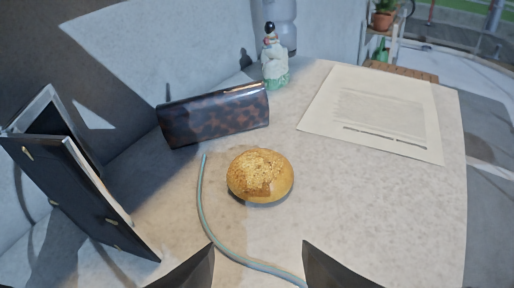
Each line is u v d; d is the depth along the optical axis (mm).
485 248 795
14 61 192
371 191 250
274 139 335
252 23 520
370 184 257
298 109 386
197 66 435
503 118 1440
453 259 177
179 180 295
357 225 222
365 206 237
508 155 1157
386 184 254
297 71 502
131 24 297
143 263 214
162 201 272
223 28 452
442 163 264
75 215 189
